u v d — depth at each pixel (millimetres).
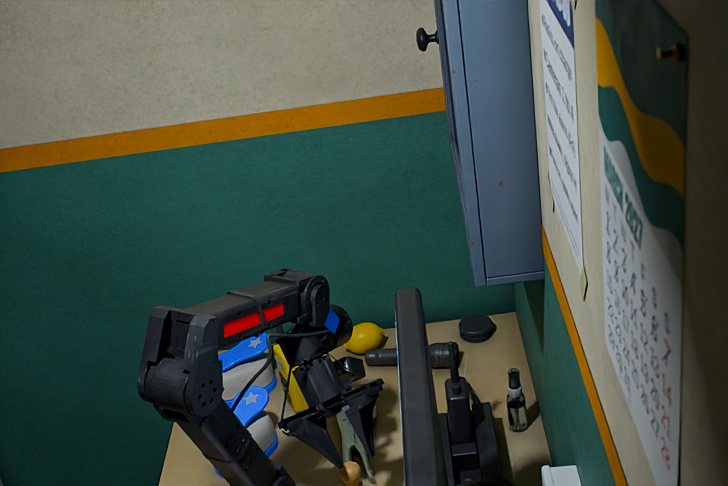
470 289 1923
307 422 1450
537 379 1631
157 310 1231
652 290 657
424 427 1008
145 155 1756
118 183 1782
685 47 507
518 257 1297
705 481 587
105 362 1980
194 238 1844
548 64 1017
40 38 1645
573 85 877
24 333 1938
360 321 1952
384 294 1922
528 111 1194
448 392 1534
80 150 1747
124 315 1925
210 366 1213
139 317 1929
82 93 1695
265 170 1779
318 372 1420
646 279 671
